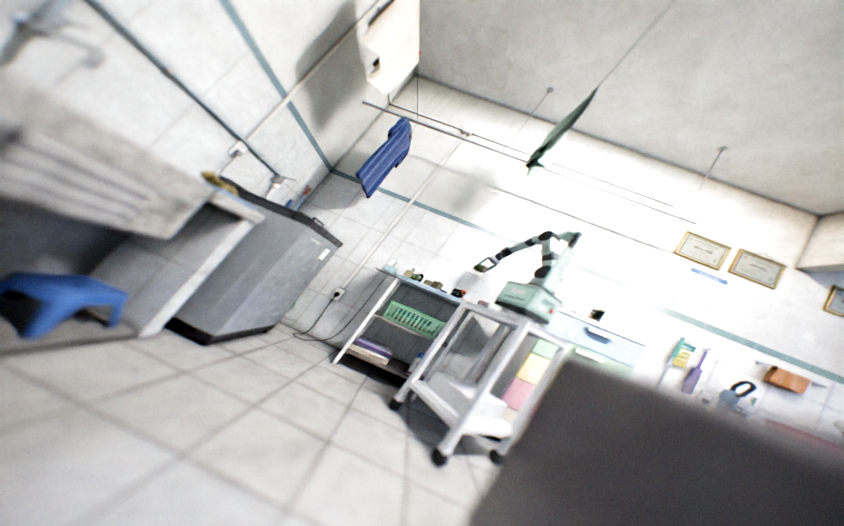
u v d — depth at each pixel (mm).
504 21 1776
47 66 755
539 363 1556
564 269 1354
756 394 1943
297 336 1892
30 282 795
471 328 2038
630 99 1927
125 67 885
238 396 951
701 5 1353
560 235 1416
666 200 2237
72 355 812
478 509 435
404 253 2156
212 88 1140
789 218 2203
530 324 1139
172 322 1210
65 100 821
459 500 895
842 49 1304
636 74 1761
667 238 2177
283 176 1765
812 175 1922
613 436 295
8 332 750
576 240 1357
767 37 1366
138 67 911
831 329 2030
